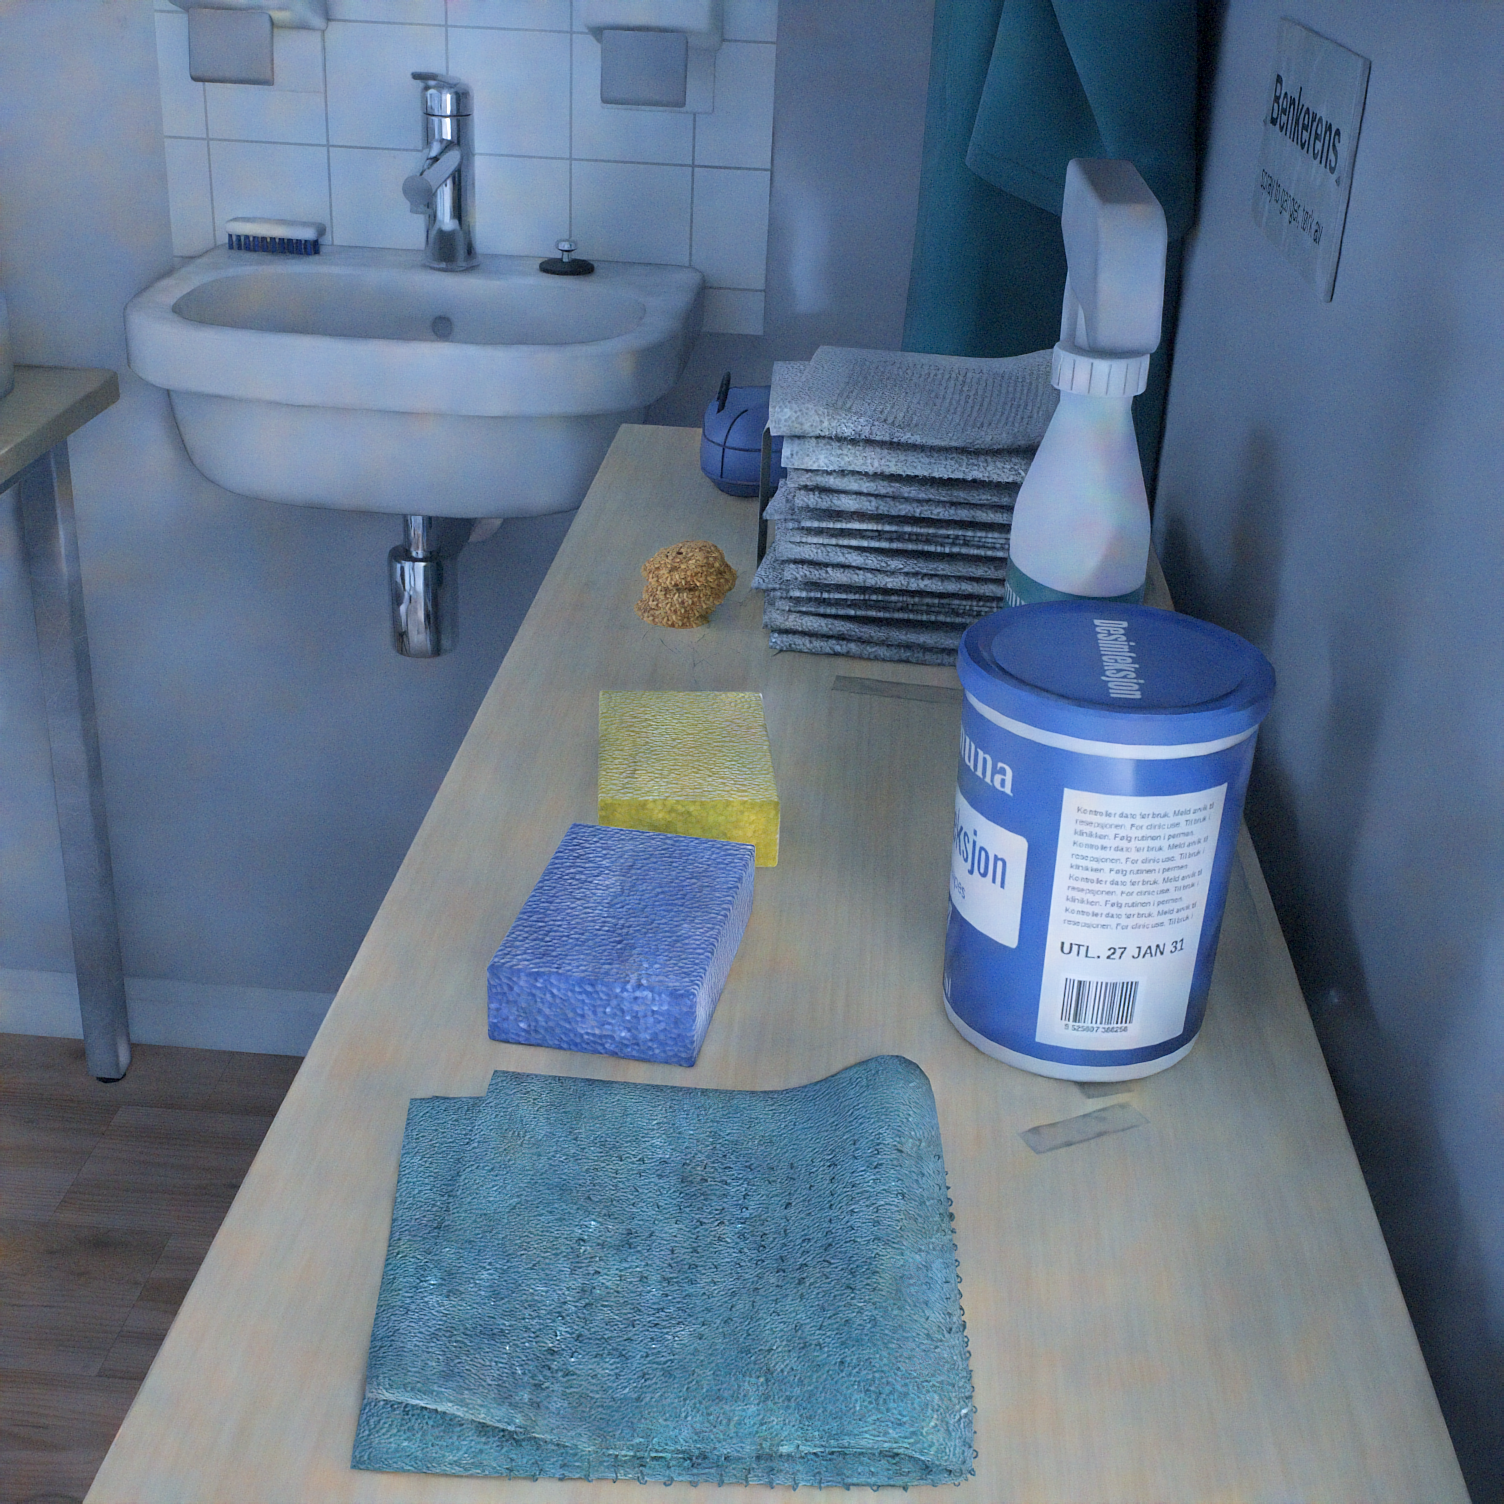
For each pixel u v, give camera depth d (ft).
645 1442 1.542
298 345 4.828
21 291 6.056
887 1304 1.643
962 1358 1.640
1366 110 2.713
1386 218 2.562
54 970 7.080
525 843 2.511
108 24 5.708
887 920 2.372
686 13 5.247
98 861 6.469
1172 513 4.193
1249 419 3.404
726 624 3.227
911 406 3.116
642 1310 1.676
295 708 6.575
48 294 6.053
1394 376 2.467
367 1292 1.739
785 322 5.917
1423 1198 2.111
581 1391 1.585
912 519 3.070
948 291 4.383
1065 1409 1.645
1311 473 2.894
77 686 6.201
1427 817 2.194
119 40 5.724
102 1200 6.267
